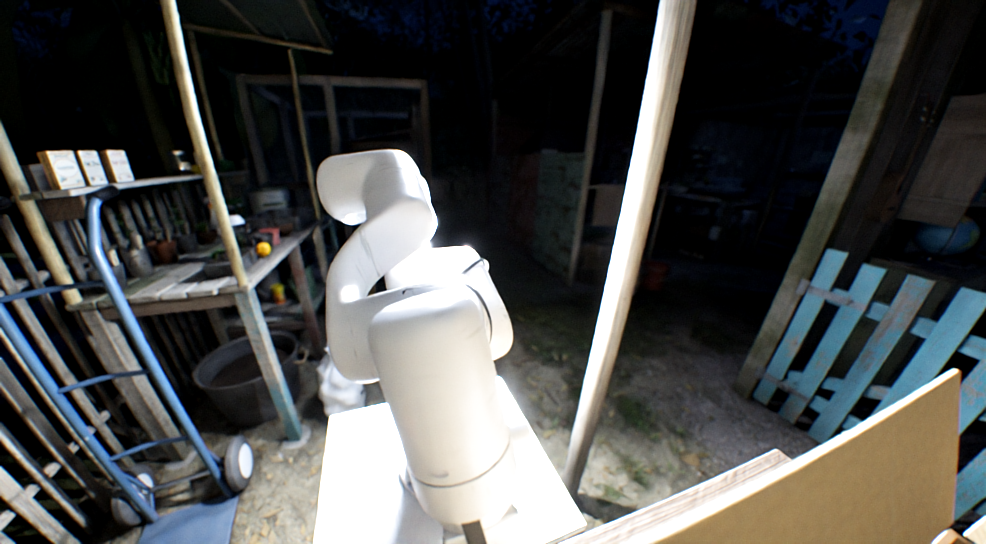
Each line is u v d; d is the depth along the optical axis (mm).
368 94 2825
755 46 2461
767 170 6099
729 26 2424
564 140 4367
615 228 4847
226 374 1396
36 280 809
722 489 359
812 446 1257
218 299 979
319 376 1360
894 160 1170
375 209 311
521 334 2156
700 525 94
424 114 2584
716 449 1269
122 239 1153
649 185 596
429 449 155
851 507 122
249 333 1046
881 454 129
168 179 1117
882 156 1131
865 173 1063
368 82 2367
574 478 999
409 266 409
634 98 4765
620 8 2037
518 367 1811
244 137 2733
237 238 1076
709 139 5624
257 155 2346
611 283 713
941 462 153
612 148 5337
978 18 973
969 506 815
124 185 904
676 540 91
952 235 1207
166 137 2073
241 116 2649
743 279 3217
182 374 1442
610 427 1395
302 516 1013
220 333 1590
